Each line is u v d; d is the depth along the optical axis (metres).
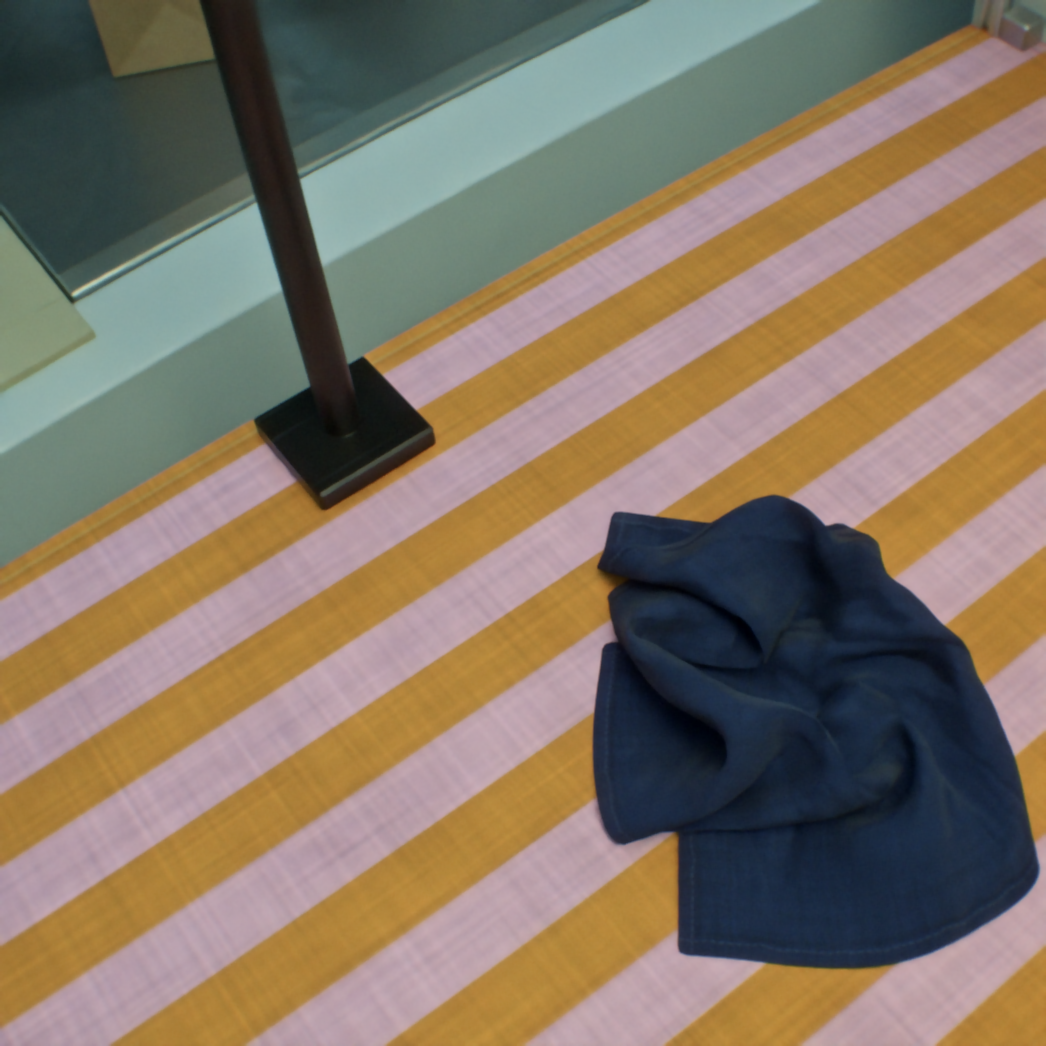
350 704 0.541
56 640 0.568
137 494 0.613
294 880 0.498
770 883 0.483
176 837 0.511
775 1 0.899
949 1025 0.449
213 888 0.498
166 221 0.798
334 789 0.519
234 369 0.777
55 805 0.522
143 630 0.568
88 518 0.606
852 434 0.604
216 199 0.806
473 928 0.483
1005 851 0.472
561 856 0.497
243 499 0.606
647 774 0.507
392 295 0.822
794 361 0.632
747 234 0.686
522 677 0.543
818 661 0.517
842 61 0.957
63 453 0.733
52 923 0.493
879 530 0.572
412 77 0.866
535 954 0.475
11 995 0.477
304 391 0.626
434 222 0.805
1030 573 0.554
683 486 0.593
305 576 0.579
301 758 0.528
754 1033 0.453
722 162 0.721
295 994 0.472
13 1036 0.467
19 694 0.554
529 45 0.878
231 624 0.567
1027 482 0.582
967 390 0.615
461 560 0.578
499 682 0.542
